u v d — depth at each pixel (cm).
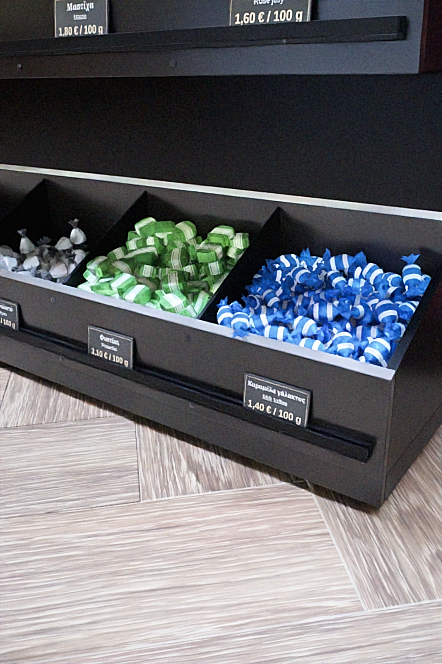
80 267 79.6
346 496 62.7
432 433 68.9
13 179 102.8
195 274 75.8
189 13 52.4
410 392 58.6
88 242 97.2
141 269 76.4
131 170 88.2
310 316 63.1
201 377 66.7
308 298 67.2
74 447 72.1
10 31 65.7
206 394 66.4
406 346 55.0
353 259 67.8
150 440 72.9
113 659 46.5
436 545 56.1
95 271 77.4
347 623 48.7
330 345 61.7
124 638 48.1
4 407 80.9
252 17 48.5
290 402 60.0
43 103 94.1
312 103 69.0
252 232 78.4
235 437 66.8
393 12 43.0
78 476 67.0
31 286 79.2
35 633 48.8
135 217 85.7
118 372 72.8
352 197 70.0
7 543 58.0
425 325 57.8
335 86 66.8
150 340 69.5
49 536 58.7
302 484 64.6
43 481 66.4
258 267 73.6
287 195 74.6
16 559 56.1
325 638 47.6
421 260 66.7
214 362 64.8
